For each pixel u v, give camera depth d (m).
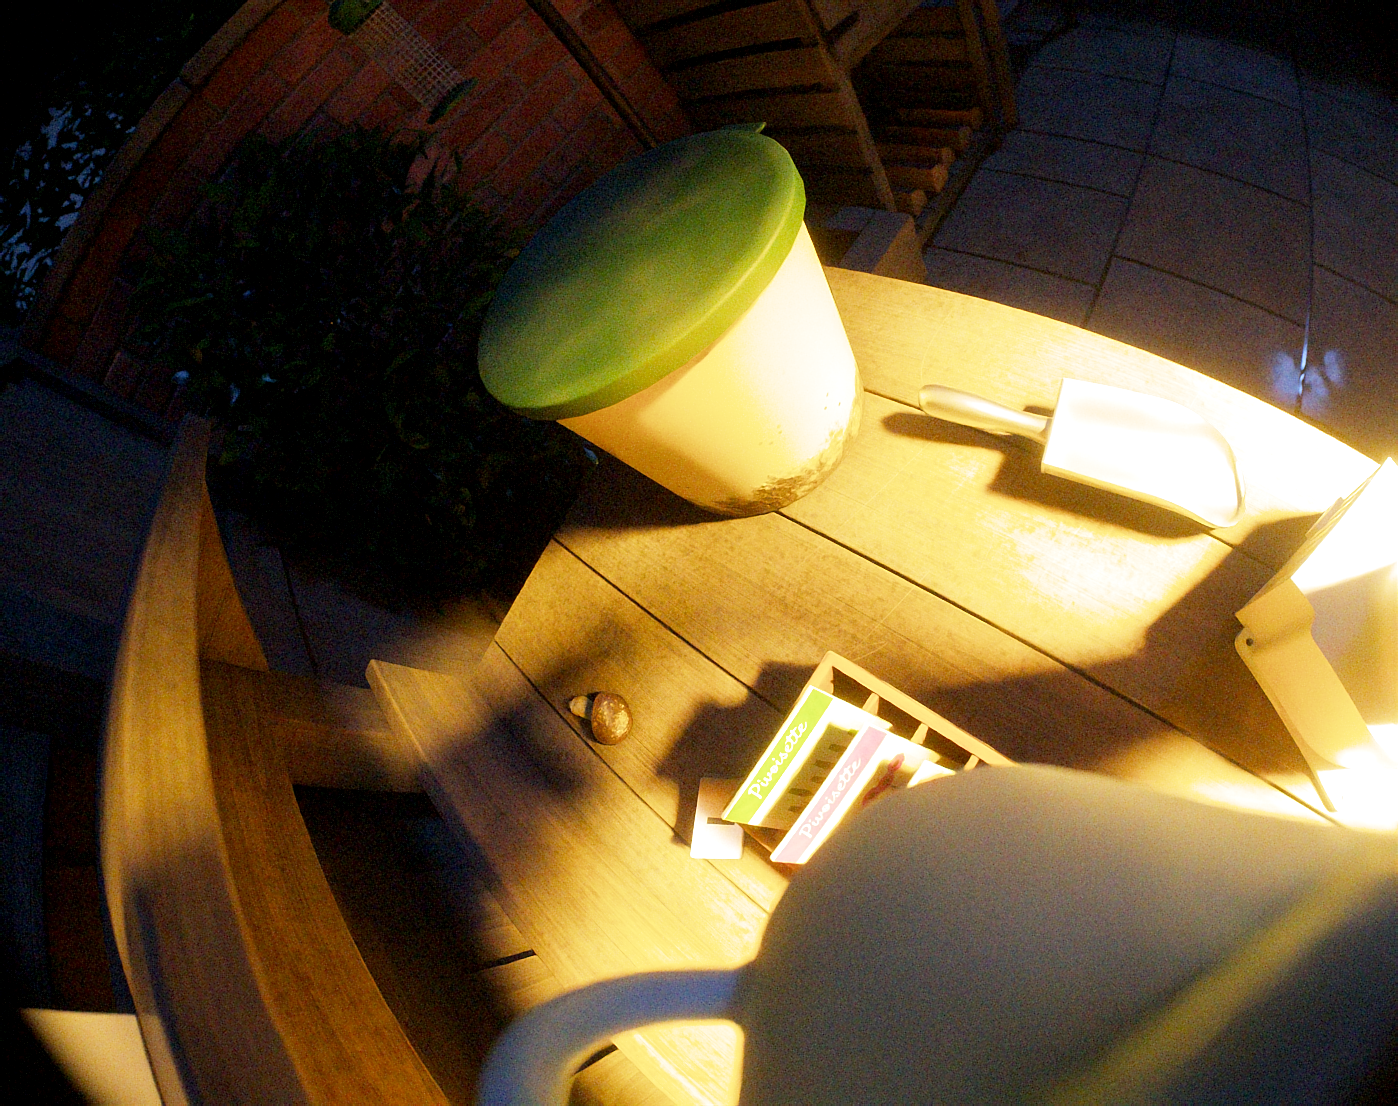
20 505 0.251
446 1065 0.191
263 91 0.503
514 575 1.262
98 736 0.163
